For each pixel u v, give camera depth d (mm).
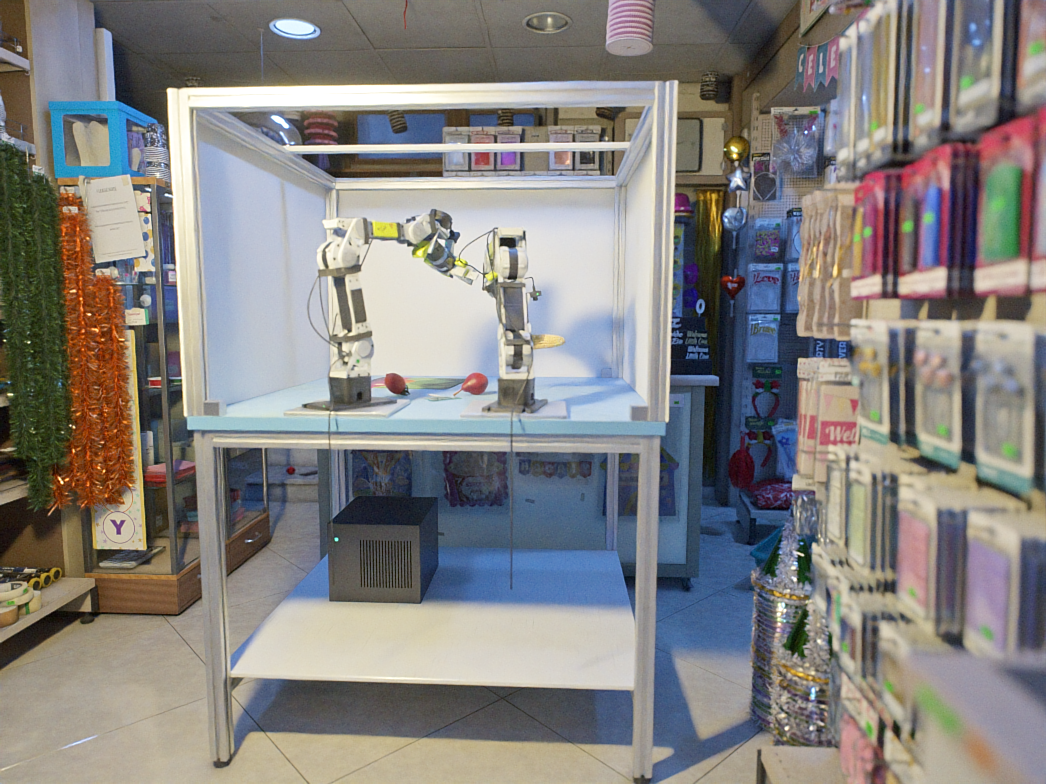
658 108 1499
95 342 2423
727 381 4052
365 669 1774
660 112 1499
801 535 1874
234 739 1858
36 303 2269
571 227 2595
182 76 3931
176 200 1580
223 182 1803
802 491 3384
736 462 3437
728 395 4061
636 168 2204
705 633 2479
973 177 986
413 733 1887
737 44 3439
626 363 2467
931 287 1014
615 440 1593
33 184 2239
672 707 2014
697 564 2837
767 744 1843
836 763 1506
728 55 3596
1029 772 385
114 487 2494
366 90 1529
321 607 2145
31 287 2260
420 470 2876
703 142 3922
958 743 448
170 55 3607
